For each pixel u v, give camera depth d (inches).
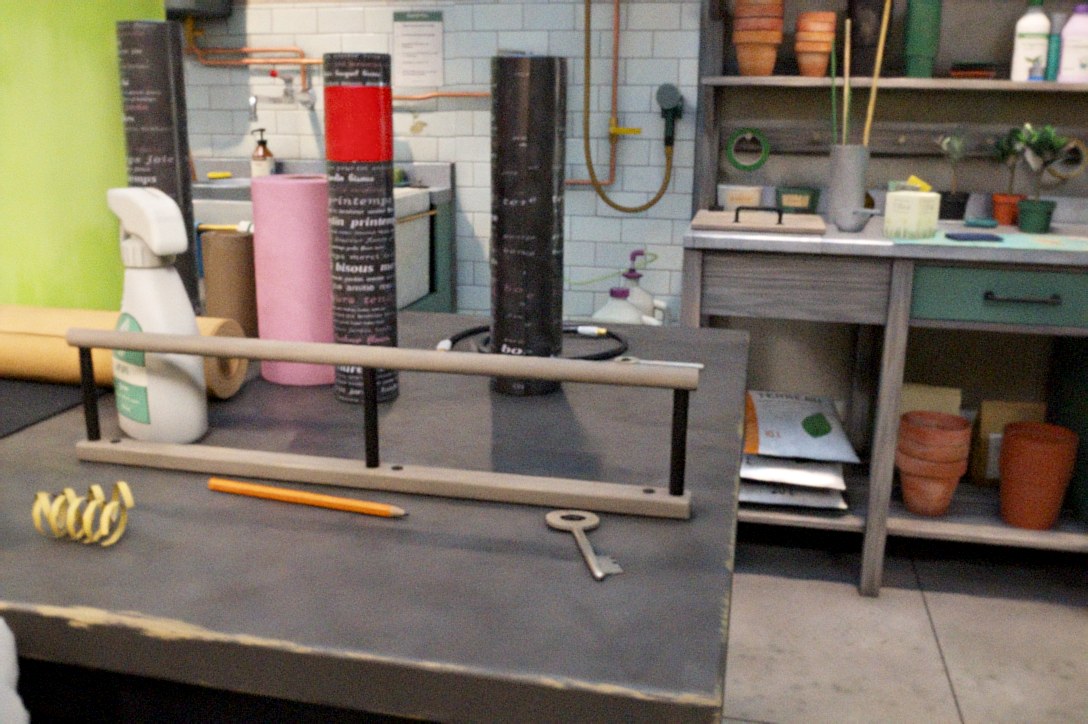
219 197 102.07
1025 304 85.19
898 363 88.28
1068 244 85.71
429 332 45.75
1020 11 100.90
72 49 41.22
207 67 121.08
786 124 108.59
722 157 110.91
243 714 21.33
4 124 40.87
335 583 21.66
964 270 85.63
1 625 16.83
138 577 21.76
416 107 116.66
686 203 112.59
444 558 22.94
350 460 27.60
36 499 23.82
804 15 99.03
